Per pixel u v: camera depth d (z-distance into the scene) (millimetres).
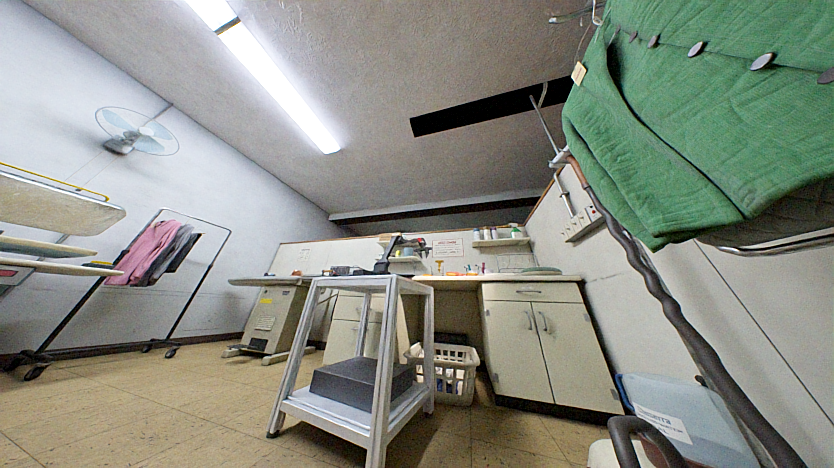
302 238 3435
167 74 1706
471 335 1655
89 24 1412
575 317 994
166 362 1389
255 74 1620
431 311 1049
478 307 1743
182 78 1732
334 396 718
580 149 517
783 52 200
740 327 467
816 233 356
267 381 1142
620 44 418
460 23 1321
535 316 1046
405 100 1828
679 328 429
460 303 1805
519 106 1770
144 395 916
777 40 204
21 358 1159
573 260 1153
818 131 185
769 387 429
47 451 571
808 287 369
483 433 751
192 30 1418
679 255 585
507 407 964
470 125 2045
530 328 1005
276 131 2227
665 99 299
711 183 279
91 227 1296
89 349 1261
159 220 1821
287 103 1842
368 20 1327
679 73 283
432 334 1013
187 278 1972
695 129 267
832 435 357
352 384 709
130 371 1195
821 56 178
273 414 702
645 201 356
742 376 470
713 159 253
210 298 2135
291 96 1781
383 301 1349
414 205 3604
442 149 2369
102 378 1078
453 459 613
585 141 542
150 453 581
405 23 1333
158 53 1562
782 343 406
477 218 4093
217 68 1644
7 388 922
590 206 876
